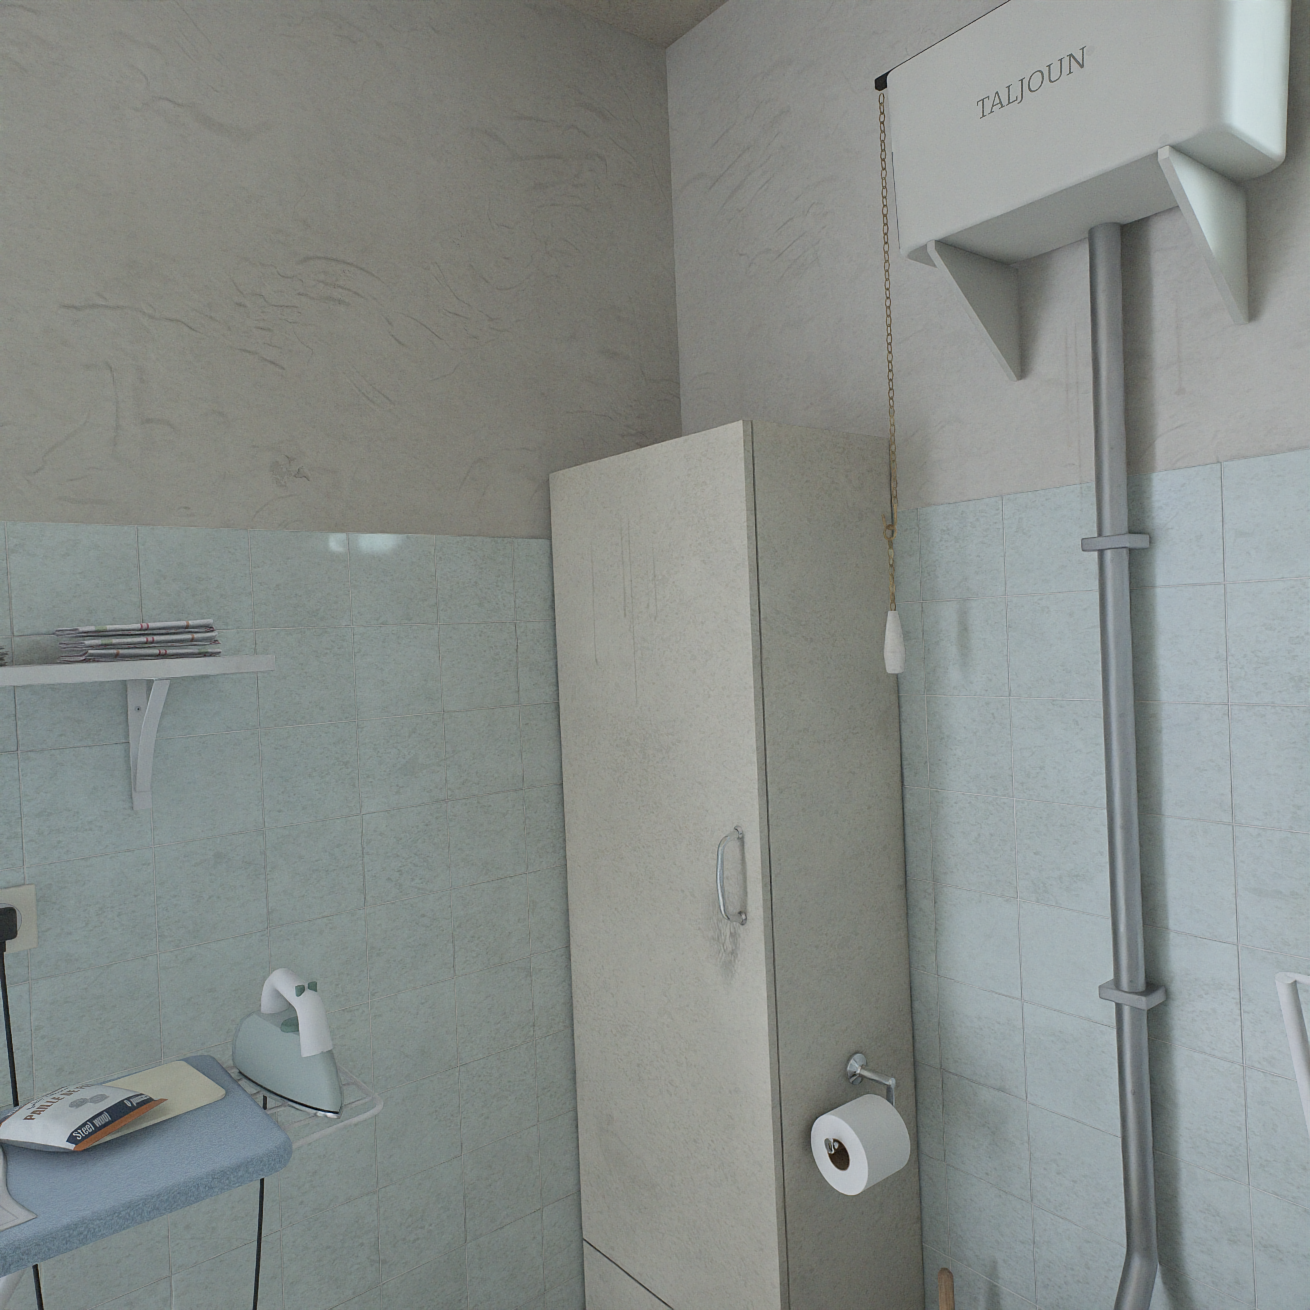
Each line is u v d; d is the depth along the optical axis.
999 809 1.531
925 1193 1.676
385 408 1.669
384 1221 1.647
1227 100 1.069
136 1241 1.421
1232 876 1.279
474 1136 1.750
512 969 1.800
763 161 1.860
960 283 1.371
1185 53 1.082
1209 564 1.282
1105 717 1.337
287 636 1.557
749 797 1.471
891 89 1.370
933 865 1.630
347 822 1.613
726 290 1.952
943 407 1.583
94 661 1.217
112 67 1.426
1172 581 1.318
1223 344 1.265
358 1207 1.620
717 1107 1.560
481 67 1.791
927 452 1.609
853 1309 1.569
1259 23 1.103
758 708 1.460
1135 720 1.364
